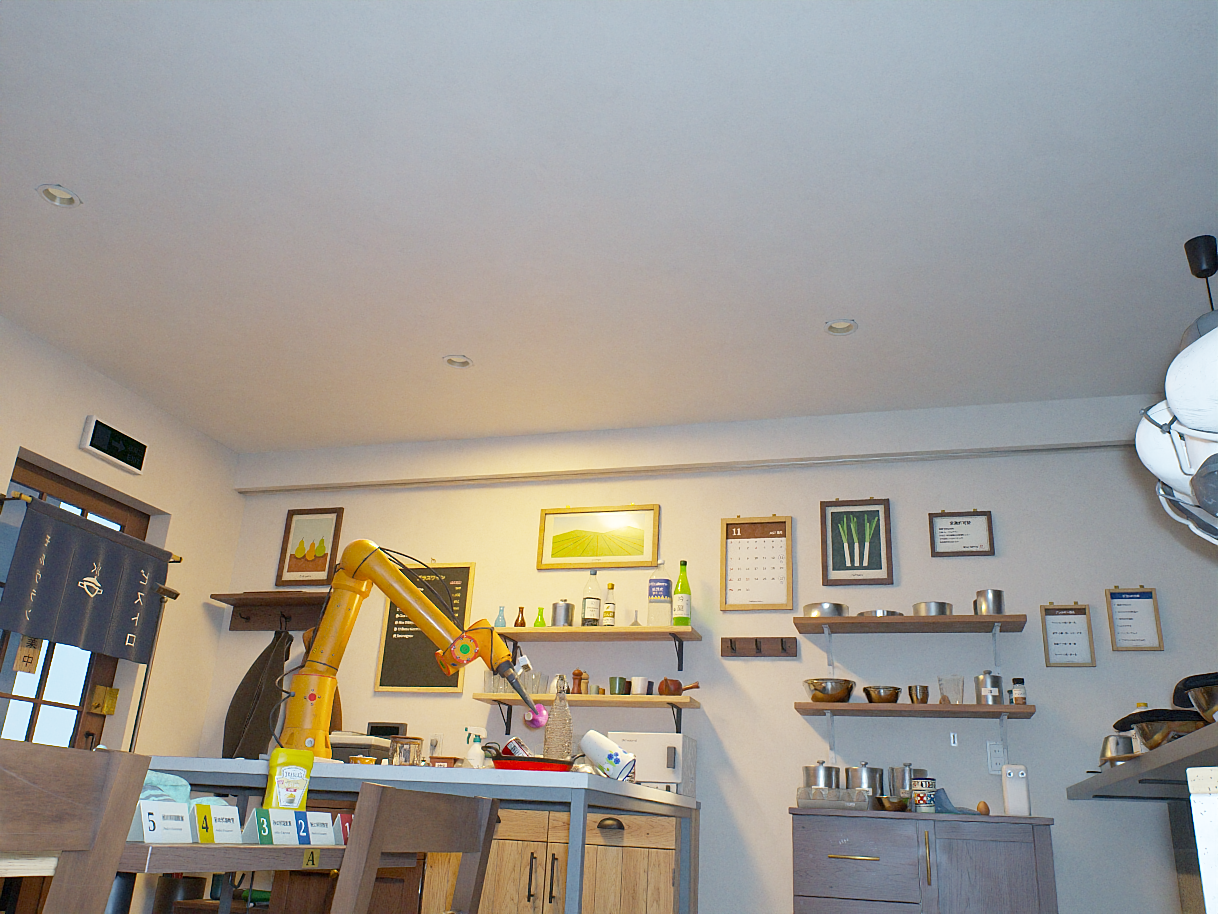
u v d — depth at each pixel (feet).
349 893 3.829
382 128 8.725
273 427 15.579
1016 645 12.608
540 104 8.335
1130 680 12.093
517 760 8.908
